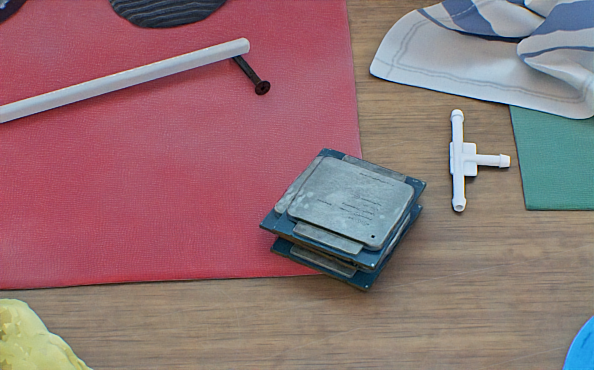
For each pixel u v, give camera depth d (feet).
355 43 1.992
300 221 1.629
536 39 1.856
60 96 1.851
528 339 1.579
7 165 1.792
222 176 1.778
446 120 1.865
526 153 1.809
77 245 1.683
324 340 1.577
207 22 2.025
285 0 2.065
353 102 1.885
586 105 1.847
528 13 1.934
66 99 1.859
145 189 1.759
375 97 1.901
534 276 1.652
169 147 1.819
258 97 1.896
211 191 1.757
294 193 1.680
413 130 1.850
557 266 1.664
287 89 1.909
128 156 1.805
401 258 1.674
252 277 1.650
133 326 1.592
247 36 1.998
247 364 1.551
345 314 1.607
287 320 1.600
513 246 1.689
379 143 1.830
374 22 2.030
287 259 1.666
